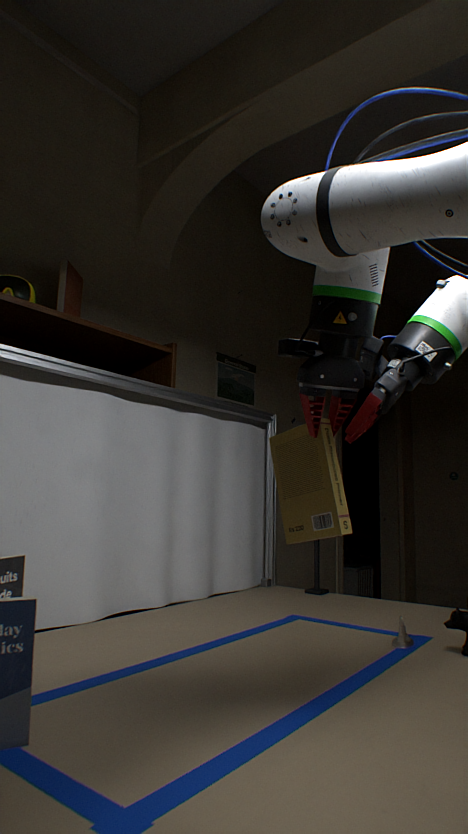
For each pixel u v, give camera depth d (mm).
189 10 1675
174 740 633
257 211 2678
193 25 1733
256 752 606
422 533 4044
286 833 451
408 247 3291
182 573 1527
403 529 3857
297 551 2693
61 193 1728
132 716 701
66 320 1365
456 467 3952
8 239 1561
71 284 1522
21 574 912
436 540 3968
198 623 1250
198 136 1829
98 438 1313
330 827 460
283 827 460
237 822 467
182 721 690
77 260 1759
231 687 823
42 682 818
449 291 834
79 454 1268
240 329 2468
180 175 1915
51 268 1674
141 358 1732
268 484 1881
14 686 605
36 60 1685
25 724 606
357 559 6190
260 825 463
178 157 1883
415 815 478
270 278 2719
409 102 2062
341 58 1482
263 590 1727
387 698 781
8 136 1585
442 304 828
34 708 715
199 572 1566
